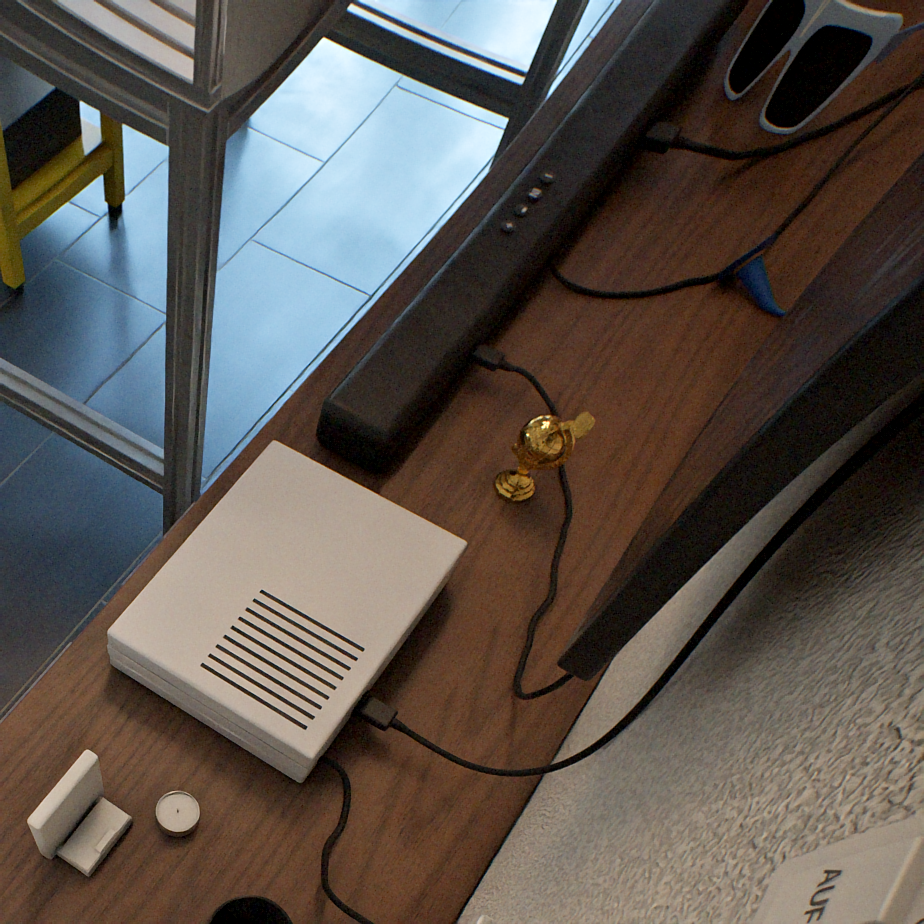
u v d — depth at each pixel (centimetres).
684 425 91.9
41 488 154.4
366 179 188.0
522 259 93.2
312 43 88.6
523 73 163.1
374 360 87.3
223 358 167.0
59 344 168.3
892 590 33.2
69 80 85.9
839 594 37.4
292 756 71.4
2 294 173.7
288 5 76.4
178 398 113.5
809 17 103.9
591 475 89.3
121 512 152.4
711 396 93.5
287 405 92.8
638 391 93.8
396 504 87.6
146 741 77.1
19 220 162.3
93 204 184.6
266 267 177.2
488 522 86.8
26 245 179.5
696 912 30.2
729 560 61.1
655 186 105.7
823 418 30.8
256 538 78.1
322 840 73.5
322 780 75.7
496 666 80.3
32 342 168.5
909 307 28.1
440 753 73.3
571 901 45.0
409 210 184.2
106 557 148.6
